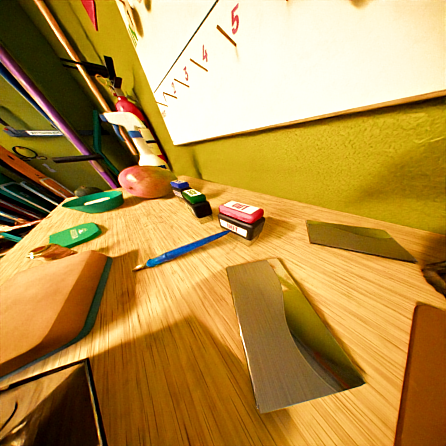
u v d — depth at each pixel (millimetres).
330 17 107
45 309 81
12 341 68
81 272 108
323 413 56
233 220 127
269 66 153
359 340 75
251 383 64
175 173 734
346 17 102
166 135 502
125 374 71
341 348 70
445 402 55
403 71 100
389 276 107
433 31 85
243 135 252
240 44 159
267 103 179
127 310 101
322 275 113
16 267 154
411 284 100
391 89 108
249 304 93
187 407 60
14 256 173
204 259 141
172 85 289
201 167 462
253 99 188
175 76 267
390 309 87
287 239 158
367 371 65
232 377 67
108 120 283
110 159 1602
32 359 71
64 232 207
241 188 368
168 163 710
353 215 194
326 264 122
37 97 531
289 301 93
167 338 83
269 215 215
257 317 86
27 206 1125
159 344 81
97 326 93
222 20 157
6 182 1109
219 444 52
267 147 232
